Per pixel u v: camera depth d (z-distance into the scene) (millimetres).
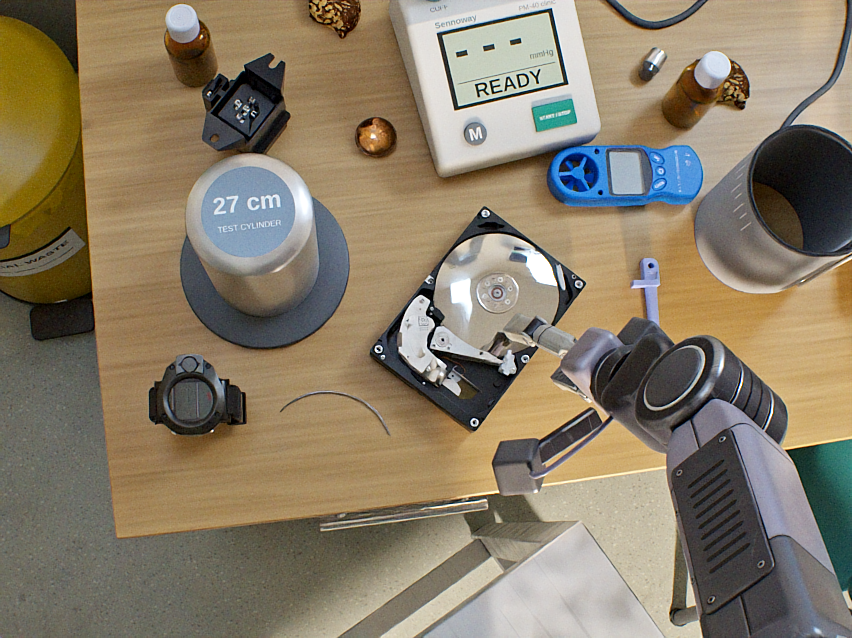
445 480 881
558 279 889
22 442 1586
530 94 883
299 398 883
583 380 652
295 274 788
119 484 864
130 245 897
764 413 546
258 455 875
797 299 926
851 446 1176
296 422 881
